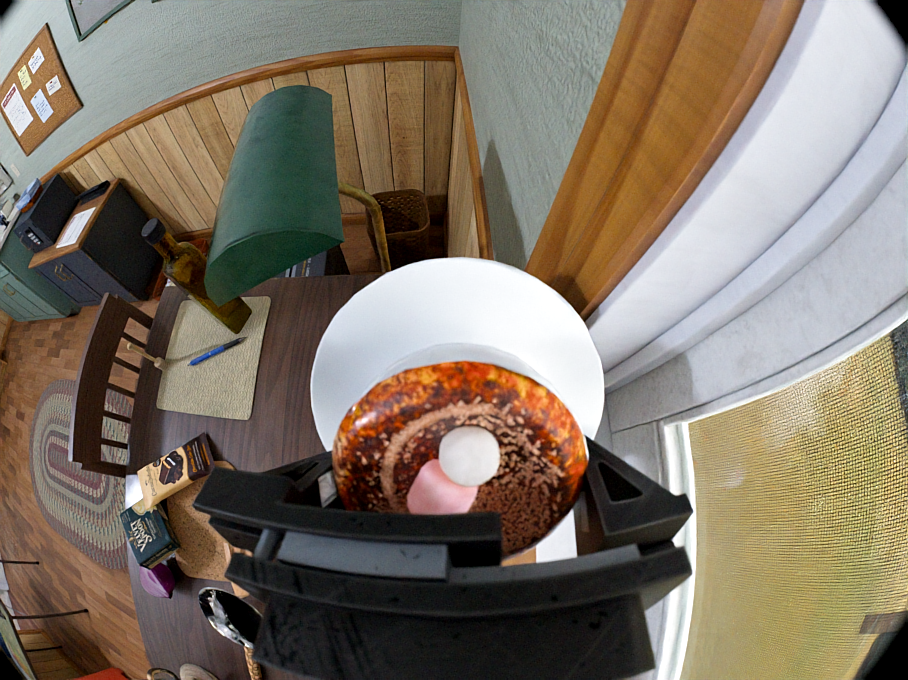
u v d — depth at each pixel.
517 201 0.299
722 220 0.082
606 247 0.127
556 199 0.162
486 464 0.089
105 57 0.411
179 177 1.114
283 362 0.505
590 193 0.132
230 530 0.072
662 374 0.197
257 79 0.797
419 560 0.059
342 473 0.099
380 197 1.298
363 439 0.094
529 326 0.153
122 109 0.669
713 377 0.146
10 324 1.161
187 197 1.241
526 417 0.089
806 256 0.073
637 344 0.190
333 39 0.726
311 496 0.087
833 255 0.063
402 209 1.384
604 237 0.128
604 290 0.140
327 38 0.718
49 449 0.897
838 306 0.063
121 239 1.077
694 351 0.164
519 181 0.287
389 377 0.096
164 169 1.042
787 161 0.051
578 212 0.146
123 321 0.450
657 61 0.067
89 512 0.832
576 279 0.159
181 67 0.641
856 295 0.052
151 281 1.412
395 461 0.097
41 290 0.916
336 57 0.783
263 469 0.433
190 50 0.595
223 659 0.271
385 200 1.320
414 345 0.161
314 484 0.090
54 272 0.880
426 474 0.093
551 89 0.184
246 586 0.053
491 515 0.064
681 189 0.080
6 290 0.722
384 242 0.356
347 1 0.606
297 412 0.474
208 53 0.638
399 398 0.091
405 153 1.212
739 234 0.087
